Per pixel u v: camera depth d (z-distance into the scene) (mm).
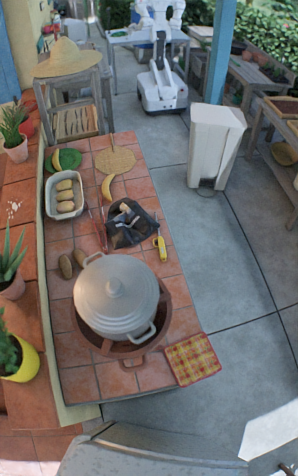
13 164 1333
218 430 1478
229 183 2611
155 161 2758
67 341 1059
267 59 2464
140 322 714
